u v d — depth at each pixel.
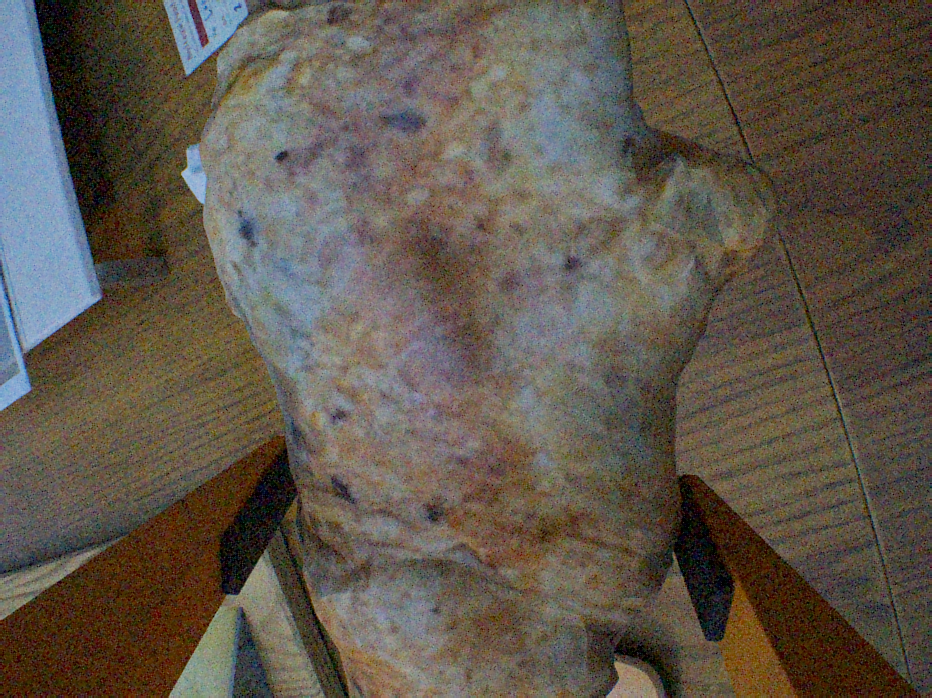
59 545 0.559
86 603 0.069
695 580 0.095
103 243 0.470
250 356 0.415
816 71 0.255
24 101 0.398
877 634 0.272
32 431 0.552
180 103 0.417
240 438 0.429
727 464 0.294
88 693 0.057
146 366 0.464
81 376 0.504
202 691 0.420
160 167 0.432
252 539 0.094
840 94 0.253
